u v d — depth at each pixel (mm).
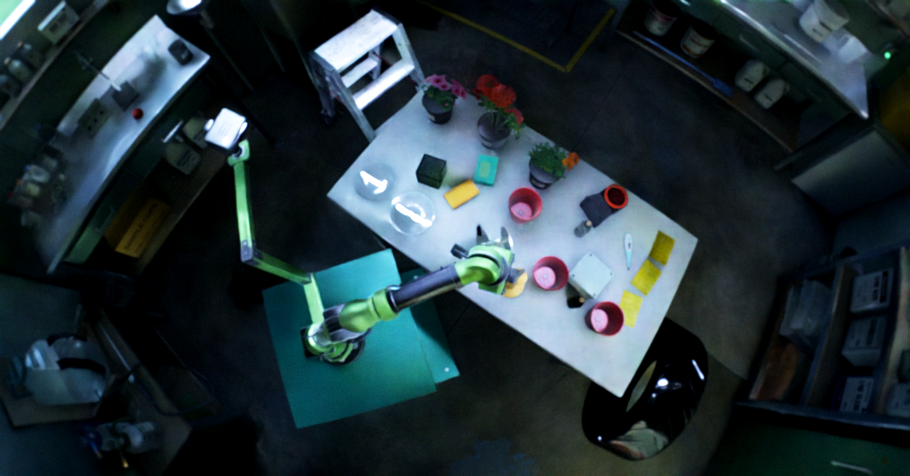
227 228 2019
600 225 1171
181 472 1273
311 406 1061
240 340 1813
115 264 1933
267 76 2384
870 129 1369
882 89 1469
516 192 1116
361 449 1652
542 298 1098
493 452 1654
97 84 1294
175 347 1782
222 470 1516
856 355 1134
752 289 1899
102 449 992
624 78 2373
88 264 1734
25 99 891
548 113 2262
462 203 1182
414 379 1097
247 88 2316
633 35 2233
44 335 1164
